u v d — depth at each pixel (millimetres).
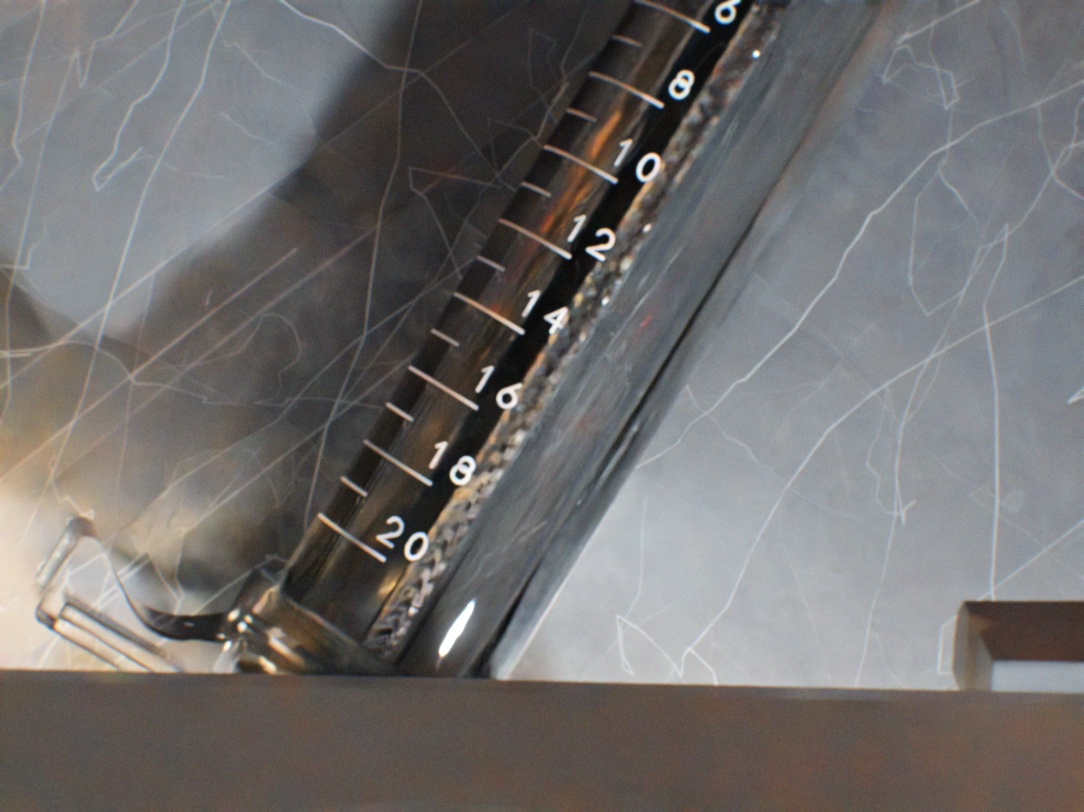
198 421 291
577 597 299
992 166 302
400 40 290
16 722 162
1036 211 303
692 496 300
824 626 304
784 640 304
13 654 290
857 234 300
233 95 287
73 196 286
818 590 304
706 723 164
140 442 290
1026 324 304
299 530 294
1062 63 302
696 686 172
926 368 303
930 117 300
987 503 306
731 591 302
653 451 299
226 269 289
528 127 293
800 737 163
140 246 288
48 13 283
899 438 303
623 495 299
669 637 302
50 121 285
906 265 301
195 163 288
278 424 292
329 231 291
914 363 303
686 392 299
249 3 287
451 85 291
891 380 303
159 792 153
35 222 286
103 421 289
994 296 304
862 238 300
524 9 292
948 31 299
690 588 301
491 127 292
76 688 167
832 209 299
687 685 173
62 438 288
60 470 289
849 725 165
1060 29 301
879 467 303
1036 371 305
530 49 292
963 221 302
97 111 285
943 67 300
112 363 288
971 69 300
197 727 162
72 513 289
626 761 159
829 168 299
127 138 286
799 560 303
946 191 301
